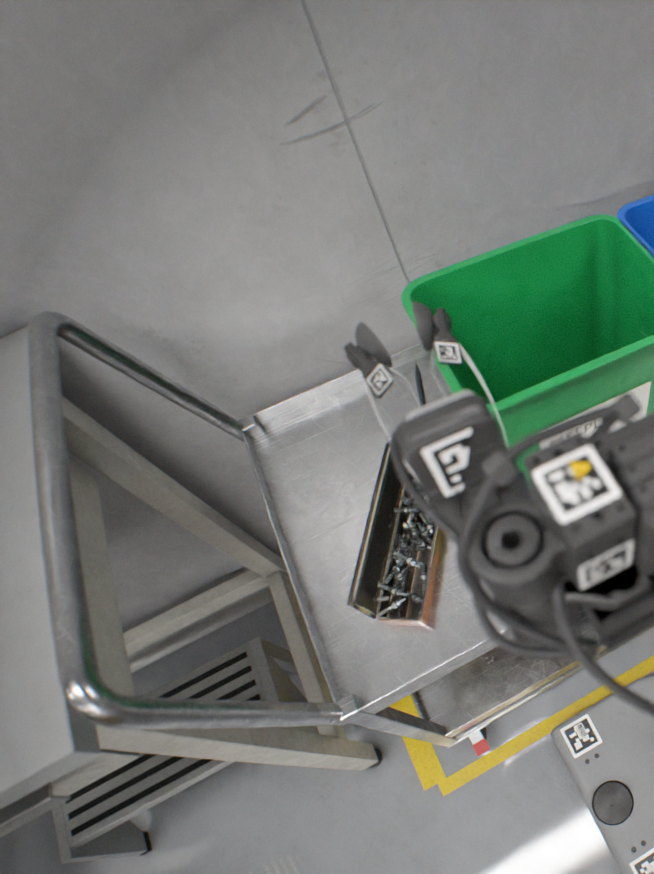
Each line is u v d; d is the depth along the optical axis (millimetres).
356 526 744
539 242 583
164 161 543
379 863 1048
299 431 808
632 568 292
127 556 949
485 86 661
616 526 237
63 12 400
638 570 292
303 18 510
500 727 1167
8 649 423
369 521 658
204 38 478
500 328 647
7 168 464
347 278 774
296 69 543
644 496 244
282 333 786
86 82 451
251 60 515
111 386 702
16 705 404
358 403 833
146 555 973
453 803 1100
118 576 973
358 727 1155
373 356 415
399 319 879
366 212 713
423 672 664
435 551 711
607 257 638
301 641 1051
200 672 998
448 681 1010
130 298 631
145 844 1025
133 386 720
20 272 540
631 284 629
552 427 253
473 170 744
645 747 1010
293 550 726
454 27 589
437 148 694
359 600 634
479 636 686
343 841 1062
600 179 863
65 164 492
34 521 474
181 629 1200
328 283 764
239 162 585
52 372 482
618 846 939
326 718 591
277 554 1182
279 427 810
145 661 1192
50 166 485
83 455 682
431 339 428
